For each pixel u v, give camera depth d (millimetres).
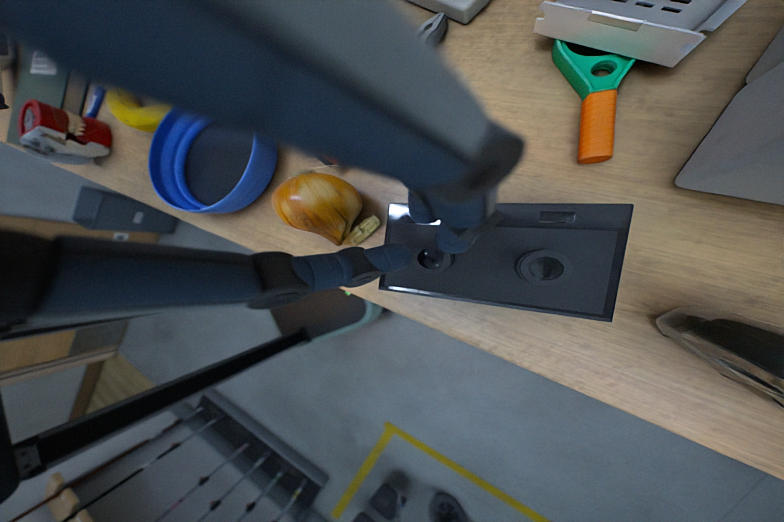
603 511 881
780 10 135
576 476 910
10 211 1287
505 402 996
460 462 1054
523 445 972
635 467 852
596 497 889
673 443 819
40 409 1857
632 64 147
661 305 150
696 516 797
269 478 1386
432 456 1094
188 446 1427
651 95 153
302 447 1341
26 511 934
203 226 296
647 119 154
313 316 1009
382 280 167
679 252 148
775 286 134
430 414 1101
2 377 1502
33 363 1578
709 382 143
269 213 260
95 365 2013
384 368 1180
